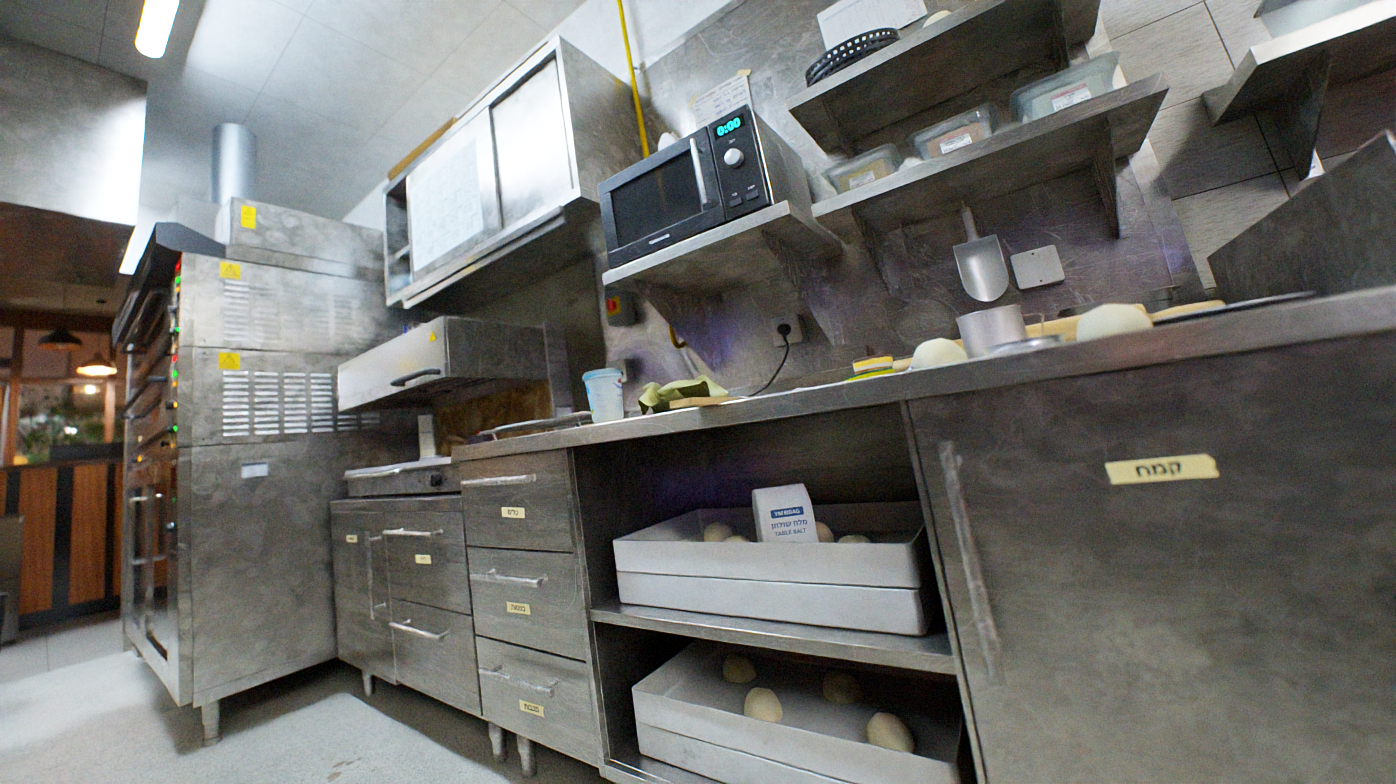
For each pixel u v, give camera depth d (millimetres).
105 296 5038
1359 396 451
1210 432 515
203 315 1845
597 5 2141
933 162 1036
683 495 1465
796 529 921
